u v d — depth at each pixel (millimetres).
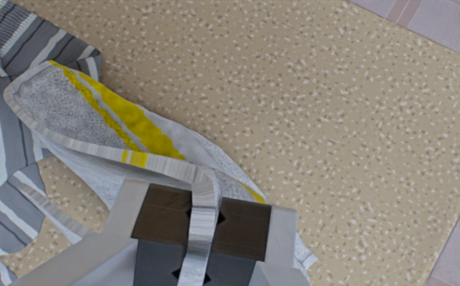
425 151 502
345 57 510
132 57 497
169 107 492
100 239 116
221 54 503
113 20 501
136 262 122
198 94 496
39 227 468
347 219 488
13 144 474
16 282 105
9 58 487
